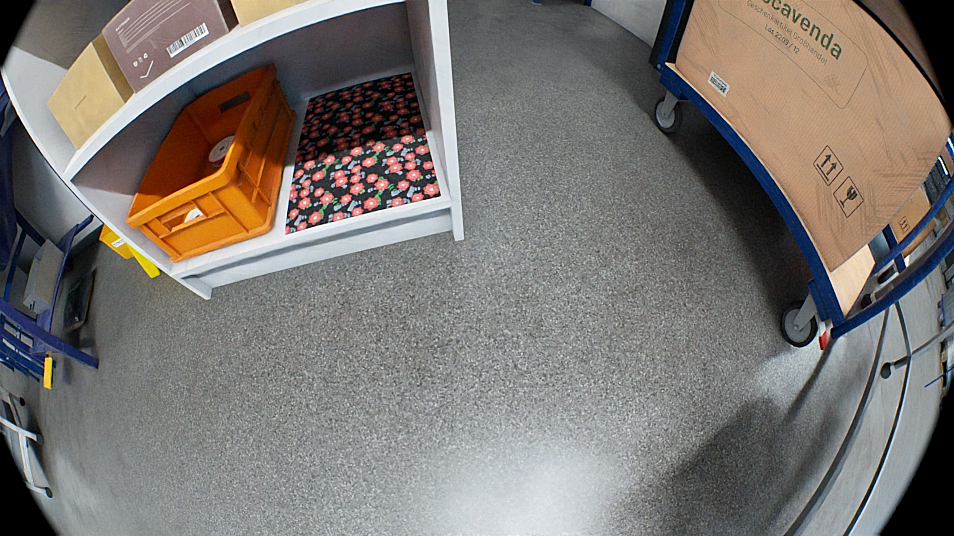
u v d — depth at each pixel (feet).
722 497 1.110
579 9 4.957
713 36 1.610
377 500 1.329
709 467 1.255
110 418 1.255
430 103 1.653
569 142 2.661
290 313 1.914
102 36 0.367
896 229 1.159
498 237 2.168
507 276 2.018
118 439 1.172
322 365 1.739
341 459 1.448
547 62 3.492
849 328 0.858
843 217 0.940
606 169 2.487
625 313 1.852
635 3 3.912
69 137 0.517
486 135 2.718
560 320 1.855
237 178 1.332
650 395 1.571
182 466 1.244
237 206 1.398
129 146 1.125
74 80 0.355
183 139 1.702
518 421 1.564
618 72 3.436
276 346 1.793
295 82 2.236
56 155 0.463
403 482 1.393
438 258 2.099
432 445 1.508
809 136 1.095
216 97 1.793
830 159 0.962
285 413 1.570
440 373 1.720
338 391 1.660
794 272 1.887
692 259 2.023
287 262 2.027
